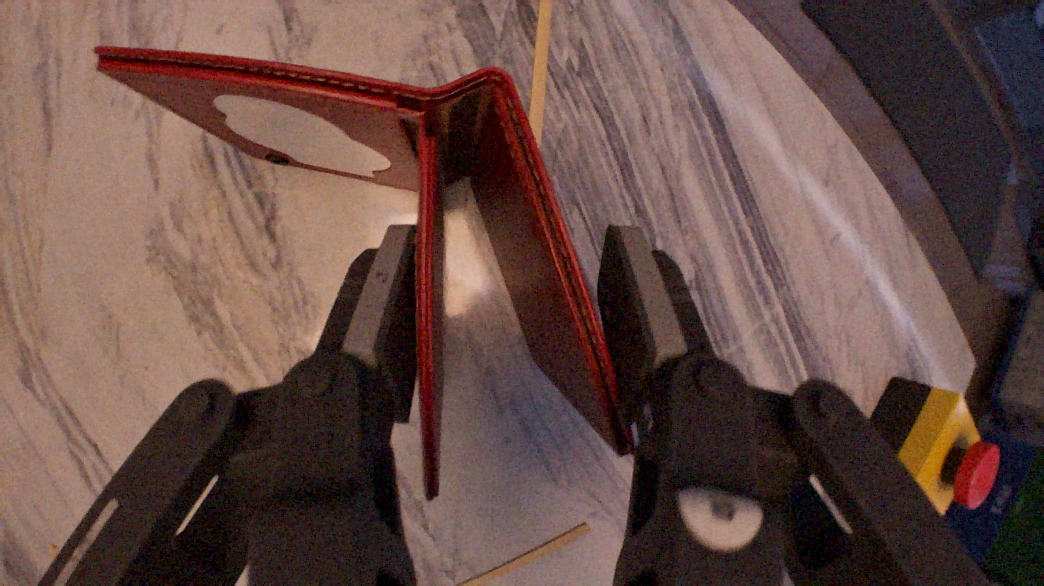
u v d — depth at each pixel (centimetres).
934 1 119.4
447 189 17.0
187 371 15.4
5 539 12.9
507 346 17.7
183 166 15.0
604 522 19.0
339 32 15.9
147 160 14.6
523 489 18.2
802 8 103.9
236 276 15.7
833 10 106.1
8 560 12.9
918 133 115.1
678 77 18.5
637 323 6.8
